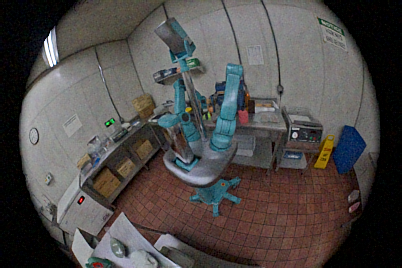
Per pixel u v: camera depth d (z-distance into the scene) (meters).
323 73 0.539
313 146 0.741
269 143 1.521
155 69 1.826
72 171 0.880
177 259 0.499
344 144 0.513
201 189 0.782
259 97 1.318
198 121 0.686
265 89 1.223
